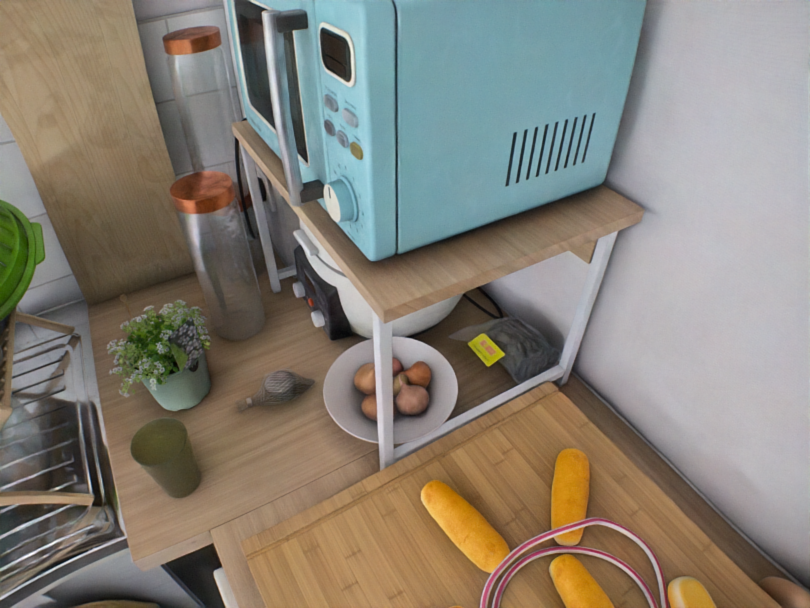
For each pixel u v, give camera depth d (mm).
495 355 824
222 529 661
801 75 427
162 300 1017
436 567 579
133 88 833
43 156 808
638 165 626
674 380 685
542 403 761
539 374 814
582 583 526
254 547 594
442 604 546
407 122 420
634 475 667
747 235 524
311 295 882
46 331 971
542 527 615
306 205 615
